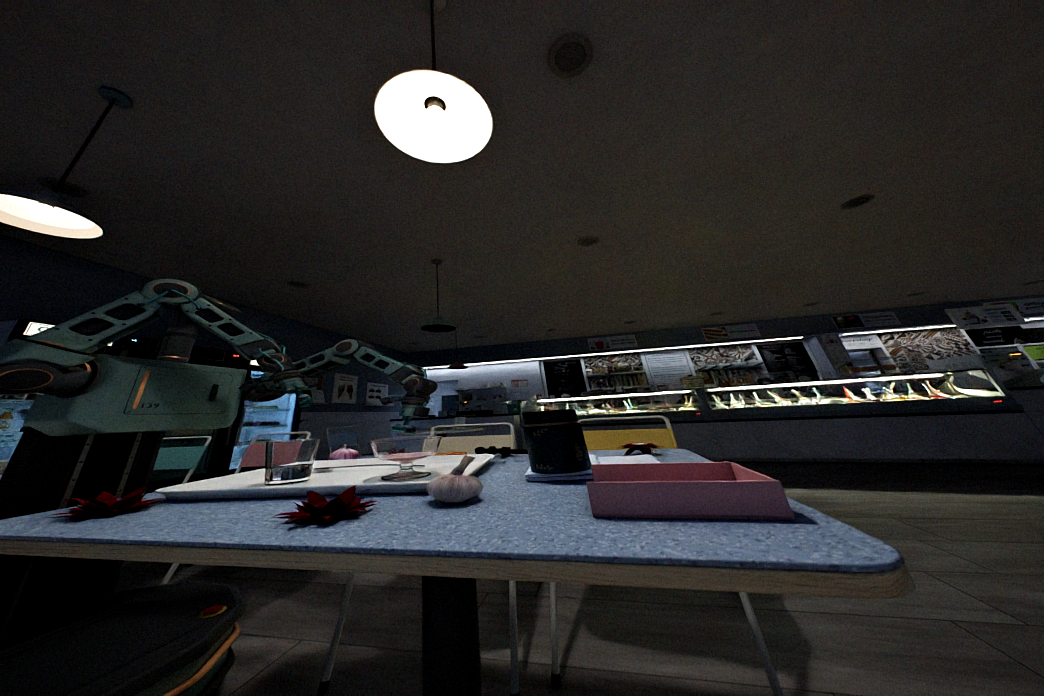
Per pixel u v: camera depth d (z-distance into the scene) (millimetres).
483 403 7103
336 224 2610
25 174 1968
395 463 674
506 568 217
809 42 1452
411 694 720
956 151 2148
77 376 690
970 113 1862
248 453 1612
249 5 1232
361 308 4554
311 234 2730
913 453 2881
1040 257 3935
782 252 3474
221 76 1475
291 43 1361
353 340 1060
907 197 2619
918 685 681
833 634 841
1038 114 1891
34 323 2112
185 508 390
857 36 1438
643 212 2648
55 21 1251
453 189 2275
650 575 199
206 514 357
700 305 5162
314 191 2229
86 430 702
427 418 4762
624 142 1946
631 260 3490
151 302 757
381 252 3075
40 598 698
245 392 1011
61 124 1664
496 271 3597
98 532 310
